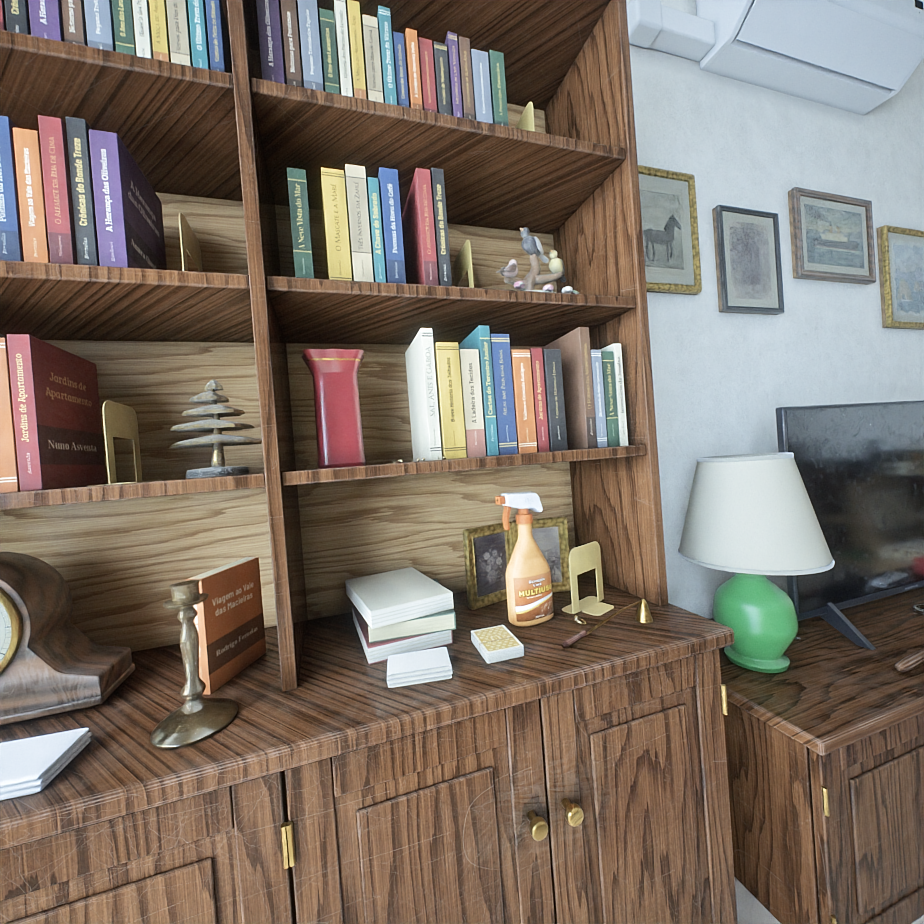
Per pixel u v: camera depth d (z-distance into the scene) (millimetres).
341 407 728
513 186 870
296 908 495
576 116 949
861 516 1122
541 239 1068
